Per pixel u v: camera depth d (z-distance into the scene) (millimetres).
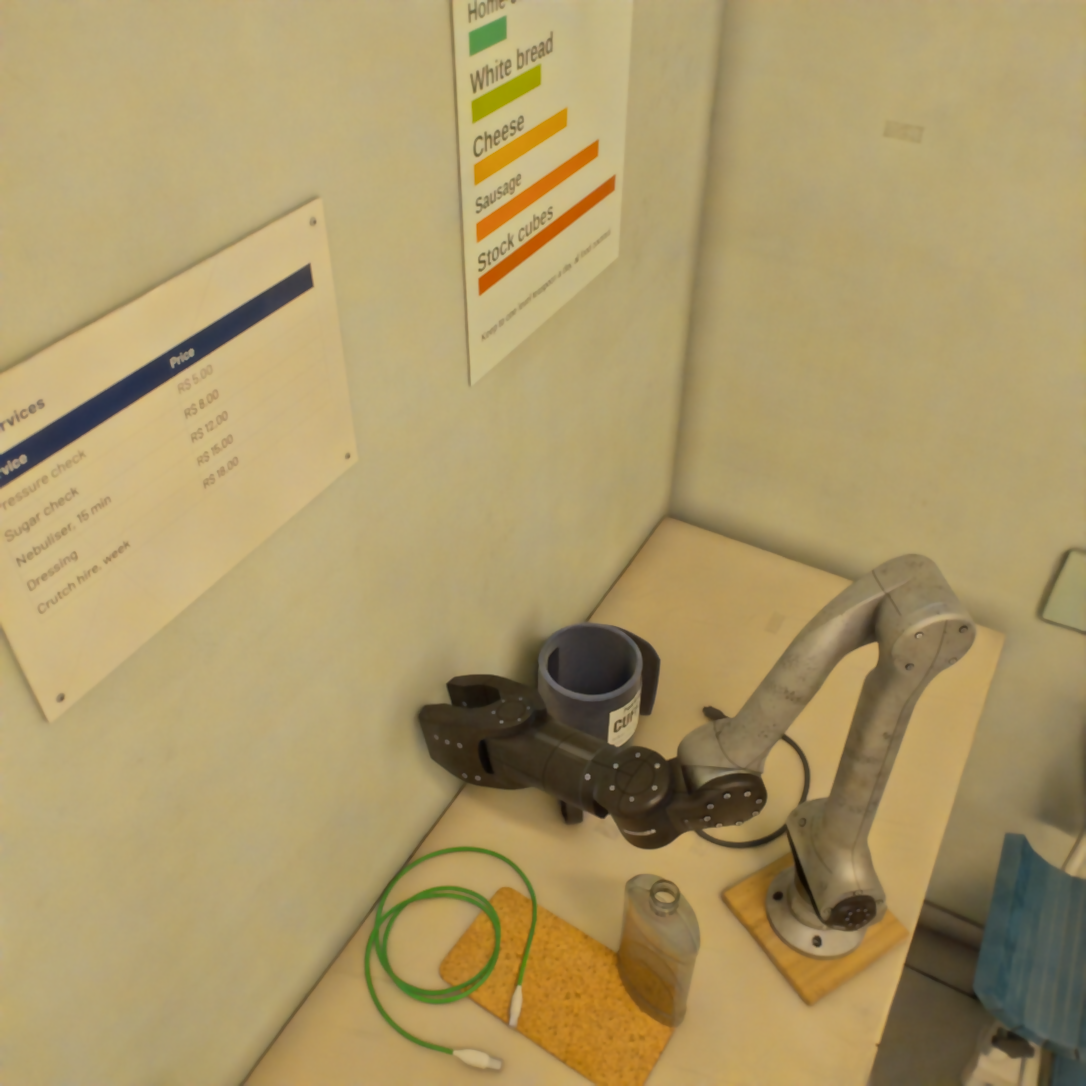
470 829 1195
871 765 901
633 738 1275
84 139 504
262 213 627
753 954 1085
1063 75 1039
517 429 1047
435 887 1135
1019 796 1628
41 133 483
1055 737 1526
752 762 872
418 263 792
